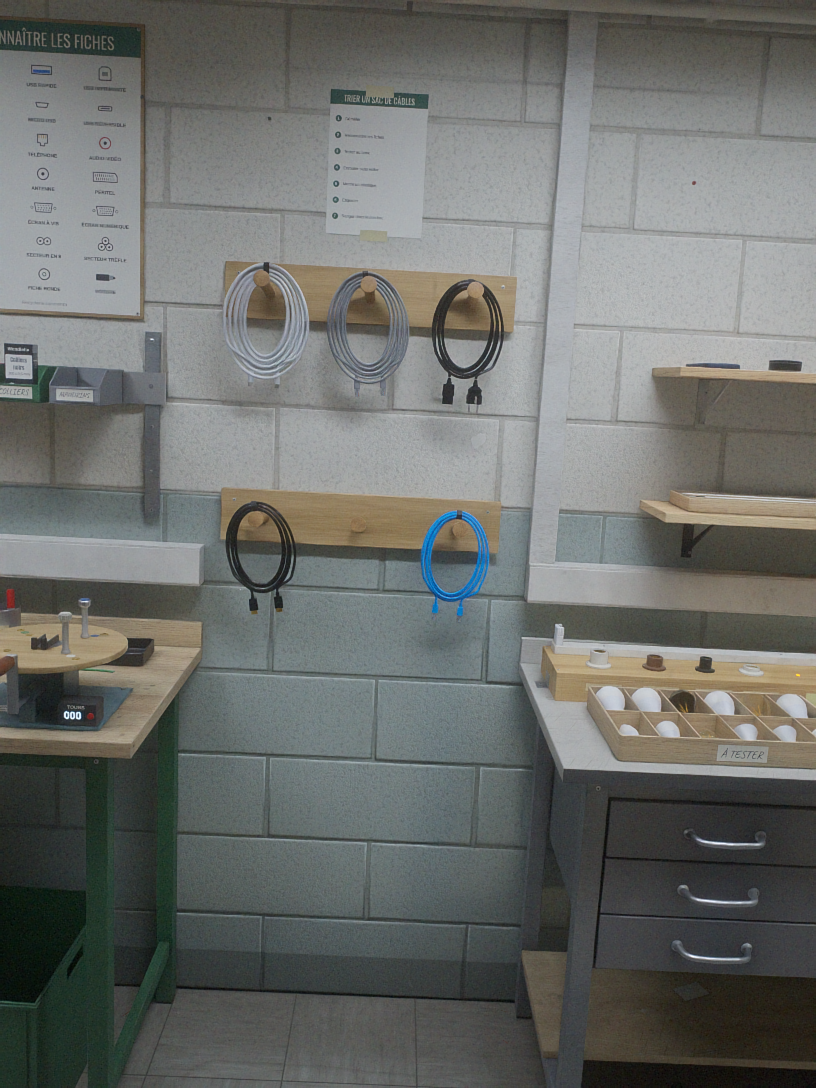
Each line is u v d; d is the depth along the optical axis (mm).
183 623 2190
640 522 2178
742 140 2037
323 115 2023
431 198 2053
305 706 2249
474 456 2150
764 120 2029
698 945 1713
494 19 1994
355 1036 2234
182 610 2207
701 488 2165
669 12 1941
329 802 2291
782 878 1692
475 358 2111
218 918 2343
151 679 1963
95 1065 1770
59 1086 1934
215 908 2337
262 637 2220
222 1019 2269
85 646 1752
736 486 2164
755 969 1722
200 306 2092
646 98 2020
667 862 1685
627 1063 2192
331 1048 2190
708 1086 2133
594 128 2033
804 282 2089
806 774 1647
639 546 2187
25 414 2127
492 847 2318
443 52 2001
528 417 2138
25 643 1751
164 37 1993
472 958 2365
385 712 2252
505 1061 2178
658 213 2061
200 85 2010
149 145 2031
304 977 2371
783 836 1678
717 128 2032
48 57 1992
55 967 2209
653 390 2126
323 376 2117
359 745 2267
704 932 1709
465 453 2149
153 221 2056
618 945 1712
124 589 2198
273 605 2210
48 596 2200
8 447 2140
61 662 1652
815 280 2088
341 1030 2252
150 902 2334
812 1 1989
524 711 2255
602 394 2128
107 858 1699
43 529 2172
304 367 2113
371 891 2331
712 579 2145
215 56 2001
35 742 1628
